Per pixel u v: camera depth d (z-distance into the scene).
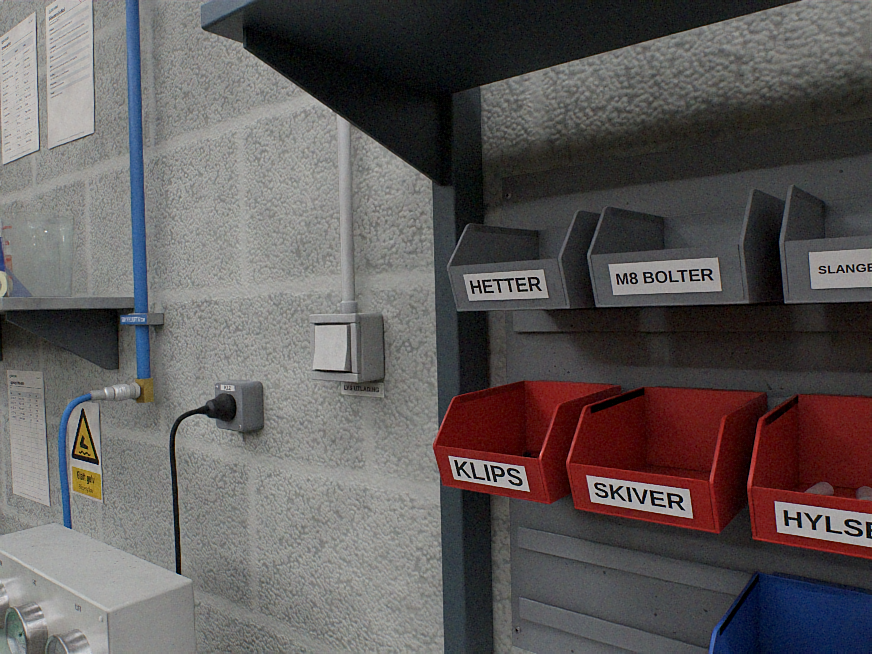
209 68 1.049
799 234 0.438
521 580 0.715
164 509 1.178
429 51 0.568
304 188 0.920
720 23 0.580
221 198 1.040
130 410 1.240
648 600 0.628
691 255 0.437
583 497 0.499
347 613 0.898
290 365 0.952
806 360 0.539
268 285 0.976
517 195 0.701
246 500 1.028
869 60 0.513
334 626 0.915
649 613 0.628
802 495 0.400
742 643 0.515
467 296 0.557
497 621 0.748
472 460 0.552
